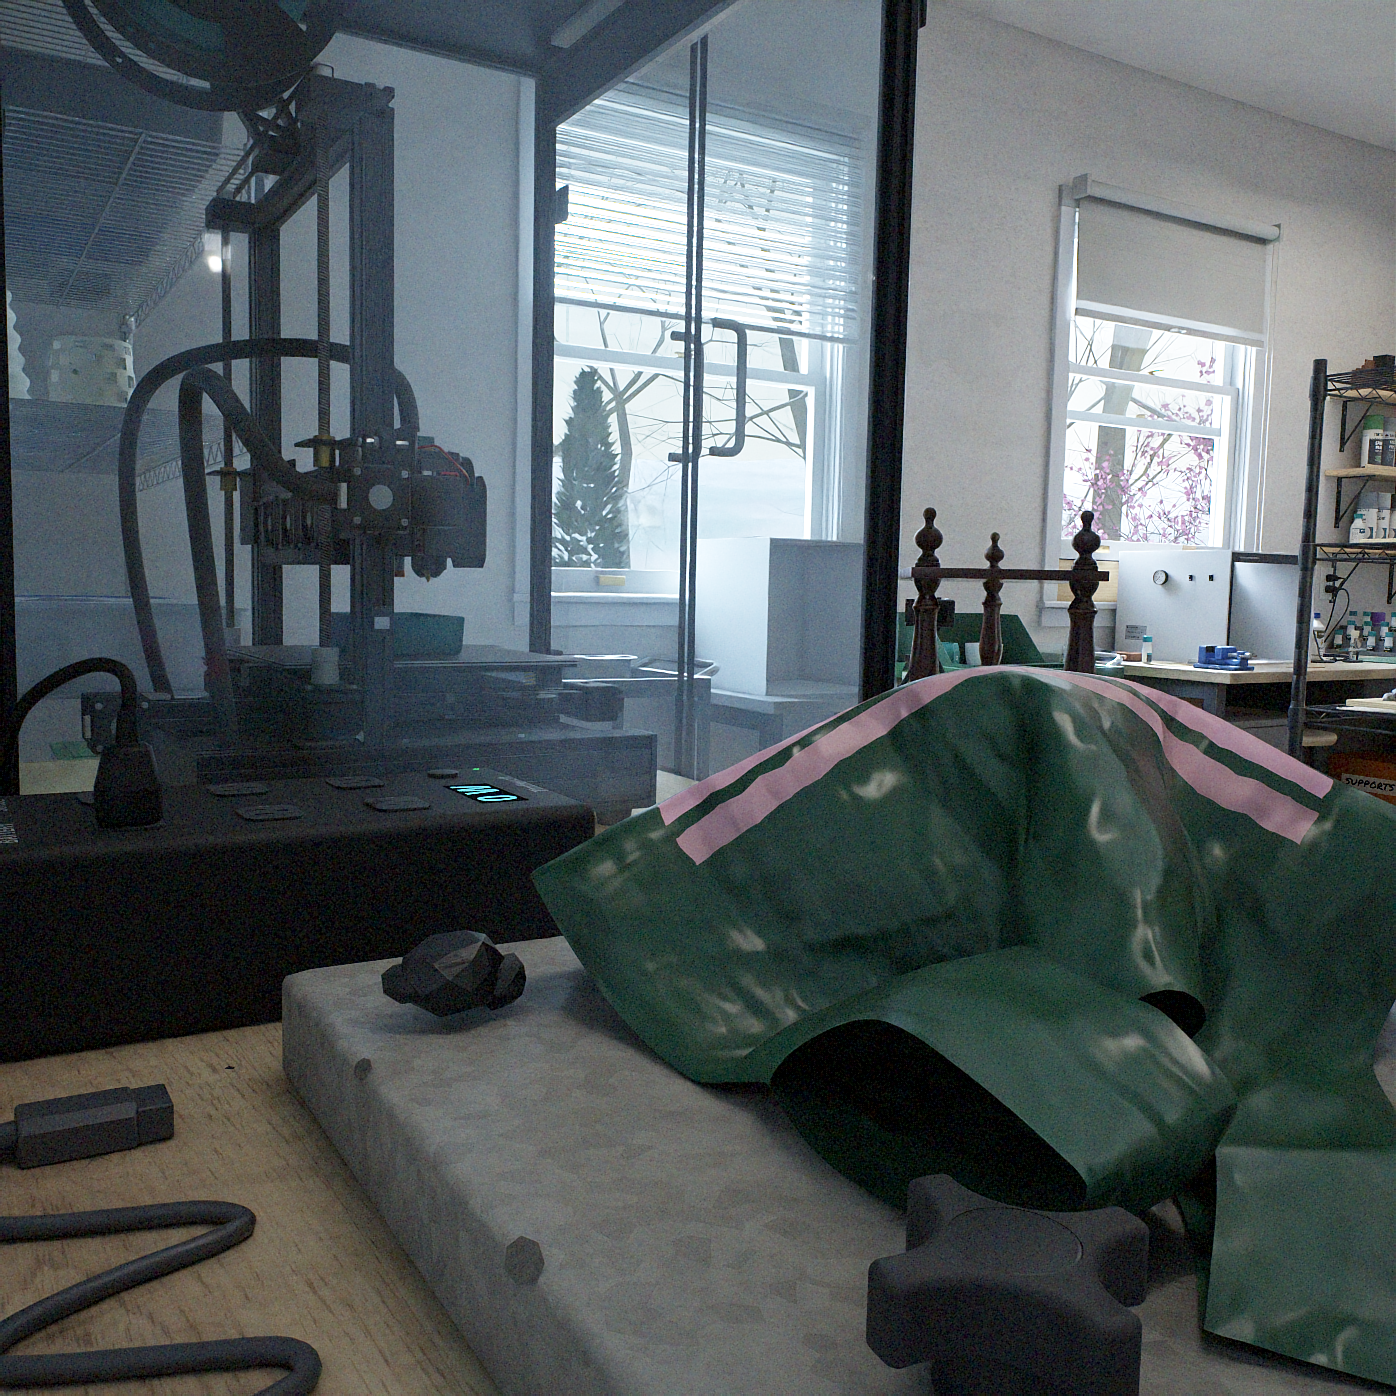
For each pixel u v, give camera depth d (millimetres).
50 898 530
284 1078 521
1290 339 4389
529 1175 346
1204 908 398
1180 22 3592
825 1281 297
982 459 3723
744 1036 439
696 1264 303
